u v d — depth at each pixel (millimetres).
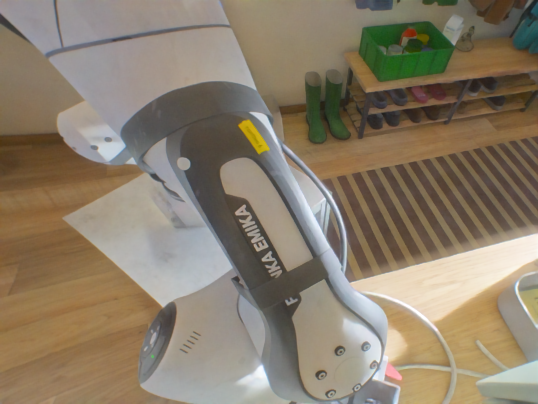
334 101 2027
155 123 195
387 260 1676
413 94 2081
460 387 584
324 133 2105
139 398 1282
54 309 1435
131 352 1358
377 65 1754
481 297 681
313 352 229
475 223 1852
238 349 303
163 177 216
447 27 1866
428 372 593
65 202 1717
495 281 704
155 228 788
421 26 1893
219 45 220
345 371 237
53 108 1760
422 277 695
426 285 685
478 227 1838
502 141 2260
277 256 213
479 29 2097
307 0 1628
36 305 1442
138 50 195
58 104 1747
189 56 205
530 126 2375
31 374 1324
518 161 2158
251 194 205
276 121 1920
